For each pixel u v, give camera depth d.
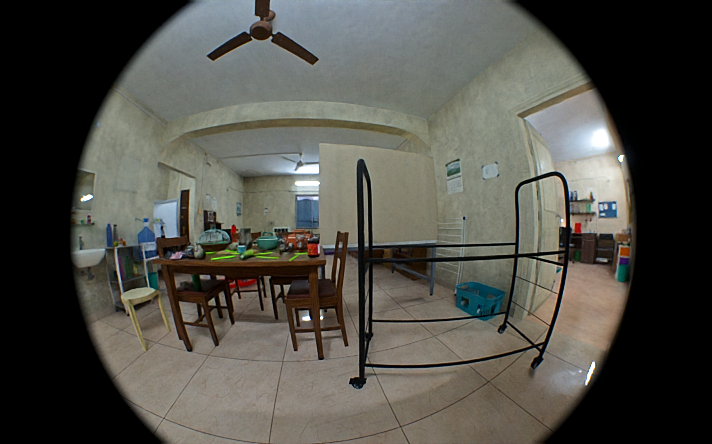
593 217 1.774
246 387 0.651
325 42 1.064
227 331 1.170
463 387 0.628
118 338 0.465
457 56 1.066
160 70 0.646
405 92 1.842
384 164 1.827
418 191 1.929
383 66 1.409
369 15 0.761
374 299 2.073
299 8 0.641
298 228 5.697
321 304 1.113
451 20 0.661
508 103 1.025
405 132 2.426
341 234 1.386
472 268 1.800
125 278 0.907
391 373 0.857
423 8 0.615
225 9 0.428
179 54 0.620
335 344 1.189
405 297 2.074
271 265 0.863
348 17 0.785
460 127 1.774
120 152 0.791
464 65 1.160
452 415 0.473
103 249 0.594
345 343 1.158
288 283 1.539
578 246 2.226
